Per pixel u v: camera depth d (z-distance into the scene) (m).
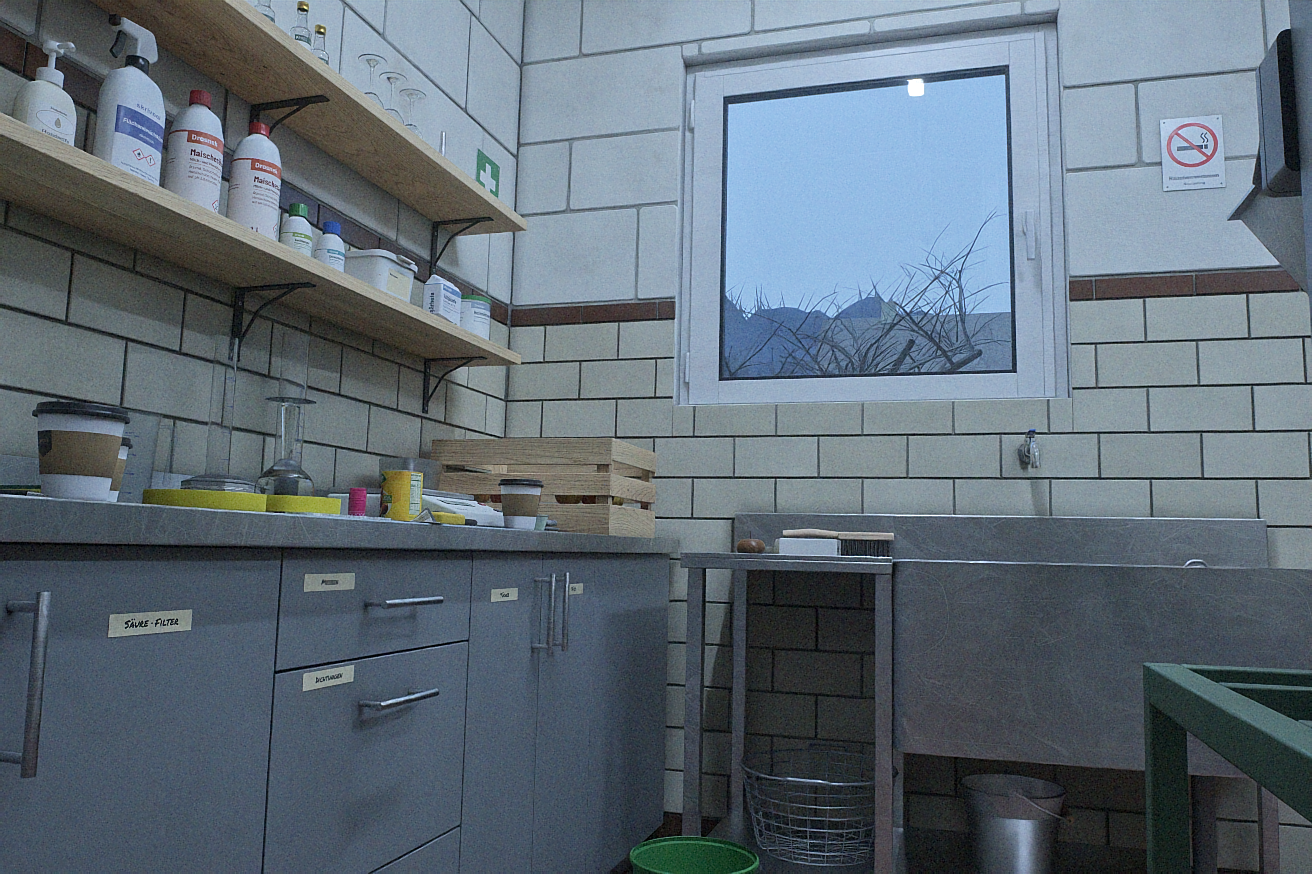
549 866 1.956
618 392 2.958
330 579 1.278
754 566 2.155
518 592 1.832
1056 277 2.673
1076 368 2.575
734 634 2.673
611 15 3.124
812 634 2.698
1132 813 2.410
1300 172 0.514
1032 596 1.977
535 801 1.895
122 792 0.949
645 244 2.991
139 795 0.970
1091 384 2.559
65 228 1.533
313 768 1.238
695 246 2.982
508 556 1.793
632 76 3.076
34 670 0.814
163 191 1.446
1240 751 0.687
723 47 2.994
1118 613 1.925
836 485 2.728
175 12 1.607
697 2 3.038
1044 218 2.684
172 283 1.752
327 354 2.188
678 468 2.872
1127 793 2.418
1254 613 1.853
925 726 2.008
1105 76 2.642
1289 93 0.557
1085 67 2.661
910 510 2.660
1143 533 2.441
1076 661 1.937
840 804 2.621
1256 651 1.844
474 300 2.562
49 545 0.876
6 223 1.438
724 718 2.743
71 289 1.546
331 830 1.272
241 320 1.915
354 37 2.297
